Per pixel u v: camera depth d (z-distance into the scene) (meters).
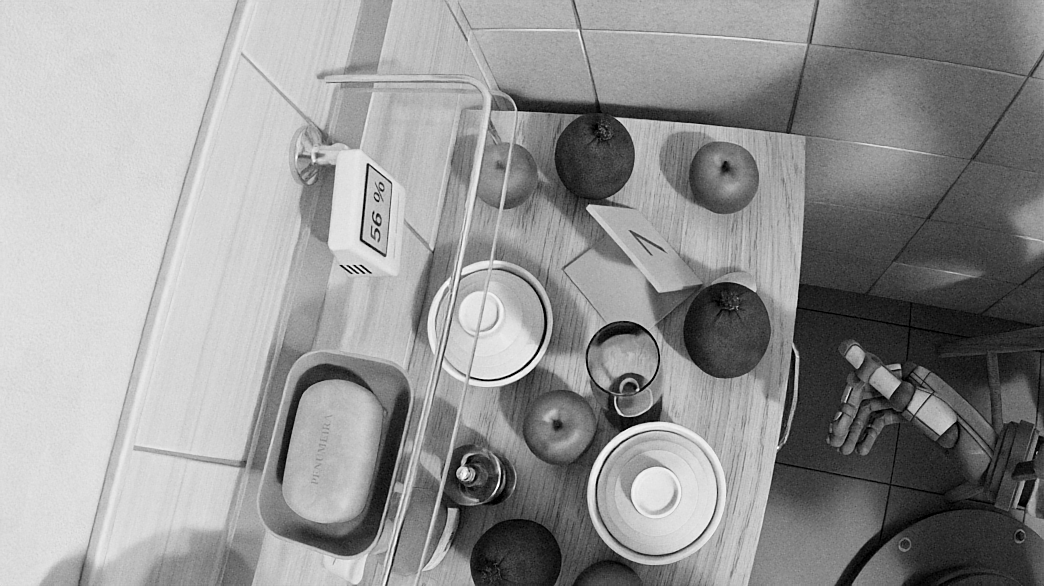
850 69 0.595
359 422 0.432
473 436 0.719
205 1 0.428
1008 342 0.786
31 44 0.330
